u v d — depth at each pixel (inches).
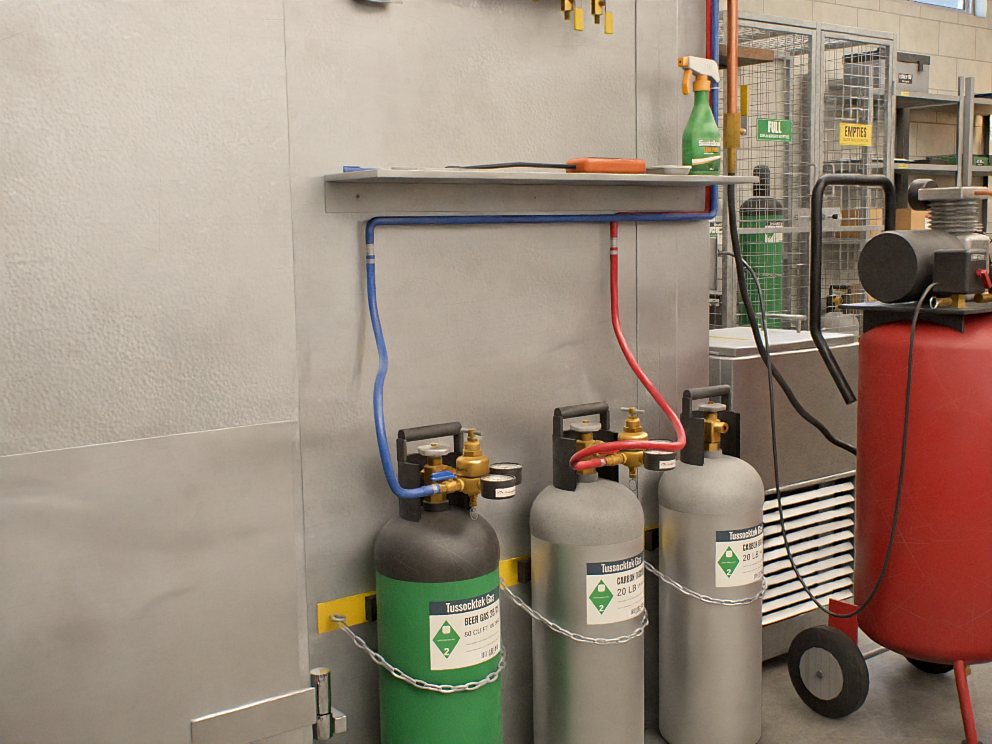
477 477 70.95
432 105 77.78
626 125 88.49
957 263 86.88
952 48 284.19
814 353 107.15
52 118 59.62
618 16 87.05
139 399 63.66
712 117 88.28
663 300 92.50
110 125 61.43
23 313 59.59
